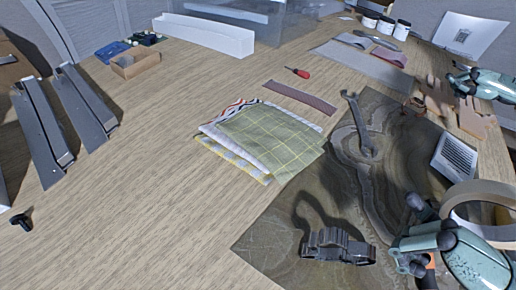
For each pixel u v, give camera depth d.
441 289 0.211
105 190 0.295
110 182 0.305
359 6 4.612
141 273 0.223
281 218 0.285
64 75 0.522
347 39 0.707
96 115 0.358
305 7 0.853
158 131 0.382
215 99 0.446
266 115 0.392
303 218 0.286
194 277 0.230
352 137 0.388
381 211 0.292
